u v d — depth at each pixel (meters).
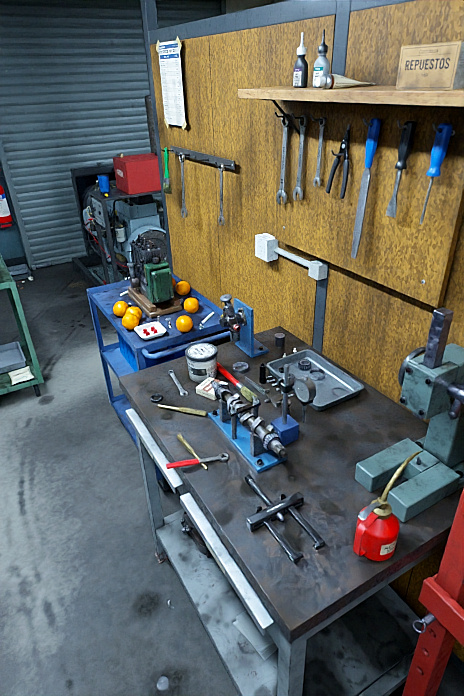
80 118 4.666
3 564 1.972
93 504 2.225
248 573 0.931
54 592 1.856
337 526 1.003
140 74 4.779
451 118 0.944
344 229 1.292
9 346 3.245
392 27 1.043
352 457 1.177
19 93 4.341
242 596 0.970
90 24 4.401
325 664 1.417
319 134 1.256
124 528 2.101
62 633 1.720
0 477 2.400
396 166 1.048
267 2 5.146
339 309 1.465
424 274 1.104
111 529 2.099
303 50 1.158
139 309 2.047
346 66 1.180
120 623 1.742
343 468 1.146
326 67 1.109
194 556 1.741
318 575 0.908
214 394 1.387
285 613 0.848
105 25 4.464
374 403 1.363
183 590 1.841
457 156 0.954
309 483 1.108
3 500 2.268
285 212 1.503
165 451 1.247
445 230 1.024
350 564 0.926
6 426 2.750
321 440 1.234
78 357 3.398
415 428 1.263
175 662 1.622
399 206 1.111
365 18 1.096
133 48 4.656
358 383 1.400
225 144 1.772
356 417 1.311
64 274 4.847
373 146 1.102
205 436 1.264
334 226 1.323
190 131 1.984
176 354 2.276
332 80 1.047
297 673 0.966
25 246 4.876
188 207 2.213
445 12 0.937
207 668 1.602
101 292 2.372
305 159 1.350
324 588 0.885
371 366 1.411
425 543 0.965
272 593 0.880
